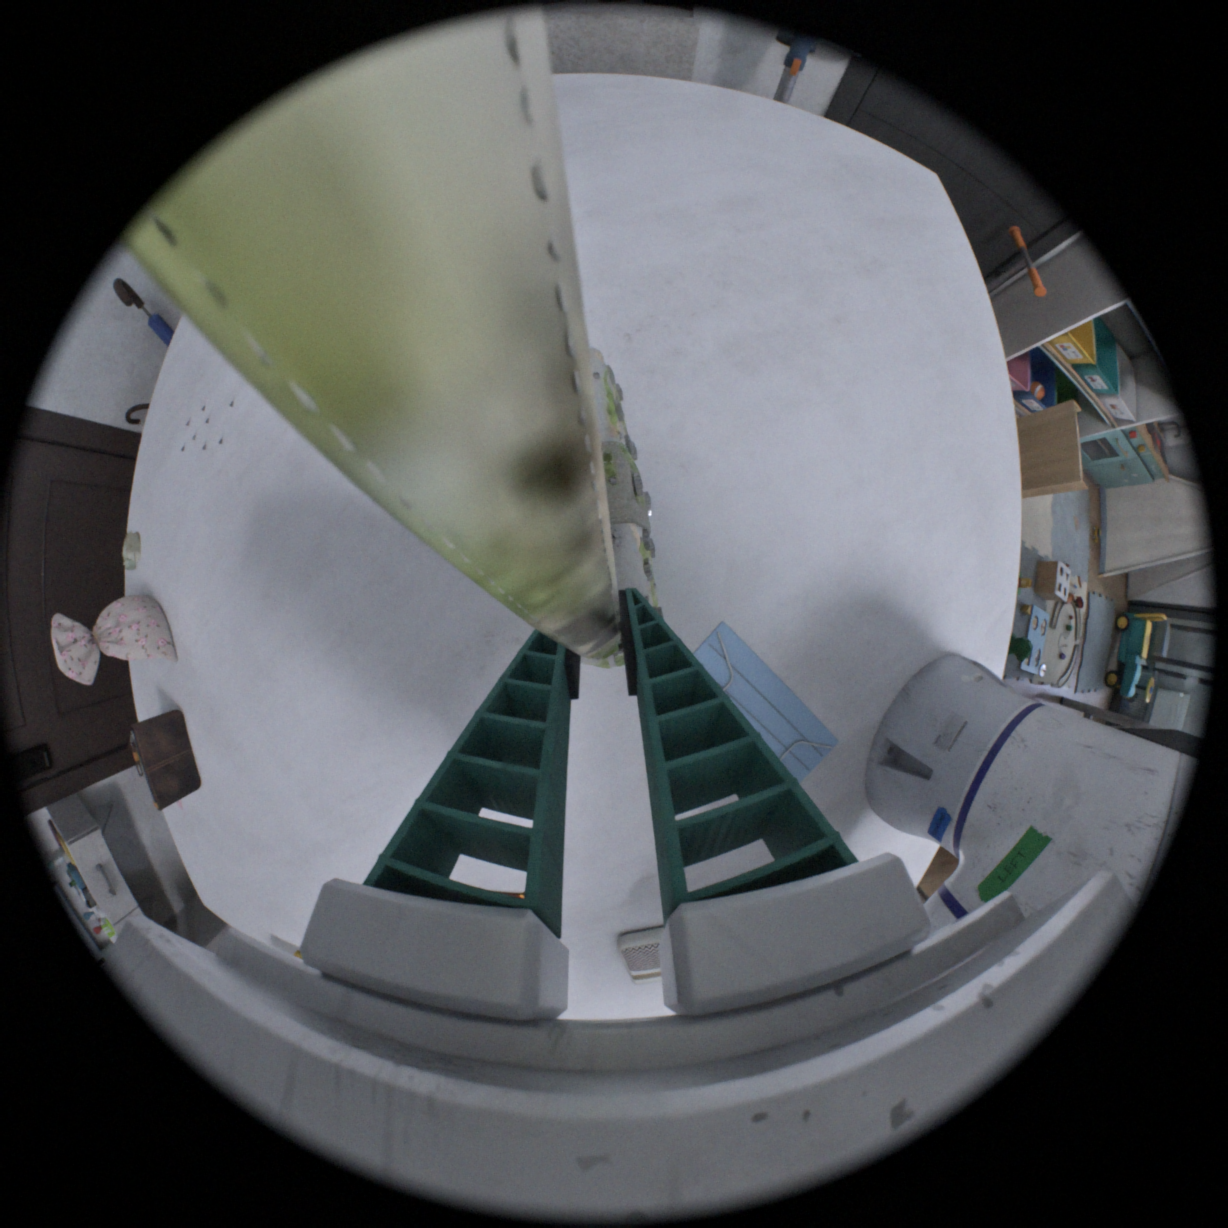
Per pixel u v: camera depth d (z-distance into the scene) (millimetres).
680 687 69
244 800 313
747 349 255
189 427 264
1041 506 919
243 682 294
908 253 227
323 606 283
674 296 250
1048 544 935
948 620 274
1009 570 266
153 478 271
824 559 271
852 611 275
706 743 64
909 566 270
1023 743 149
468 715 289
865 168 207
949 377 246
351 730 294
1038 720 150
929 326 240
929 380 249
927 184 198
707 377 259
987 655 276
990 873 121
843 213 226
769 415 261
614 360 259
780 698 281
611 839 299
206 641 291
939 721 228
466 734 56
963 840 169
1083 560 929
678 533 272
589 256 247
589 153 226
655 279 249
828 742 285
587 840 300
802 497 267
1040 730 143
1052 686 1001
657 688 66
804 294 245
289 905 332
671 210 237
